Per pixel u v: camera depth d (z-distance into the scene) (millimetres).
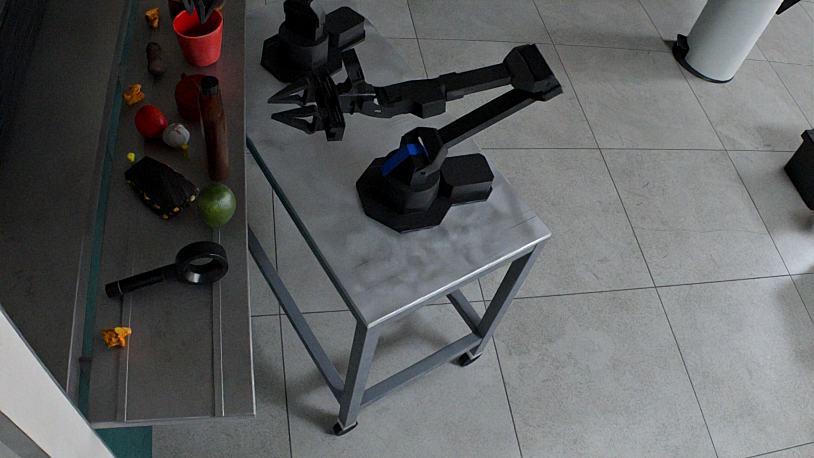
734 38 2890
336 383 1708
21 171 1094
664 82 3031
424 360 1788
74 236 1042
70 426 836
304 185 1421
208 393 993
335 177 1447
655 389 2089
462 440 1891
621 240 2422
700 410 2072
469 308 1905
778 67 3330
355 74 1085
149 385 982
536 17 3138
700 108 2971
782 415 2110
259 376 1894
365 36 1738
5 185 1072
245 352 1043
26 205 1057
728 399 2112
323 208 1395
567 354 2111
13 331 658
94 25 1334
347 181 1446
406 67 1692
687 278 2375
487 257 1395
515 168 2533
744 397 2126
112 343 989
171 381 992
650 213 2526
